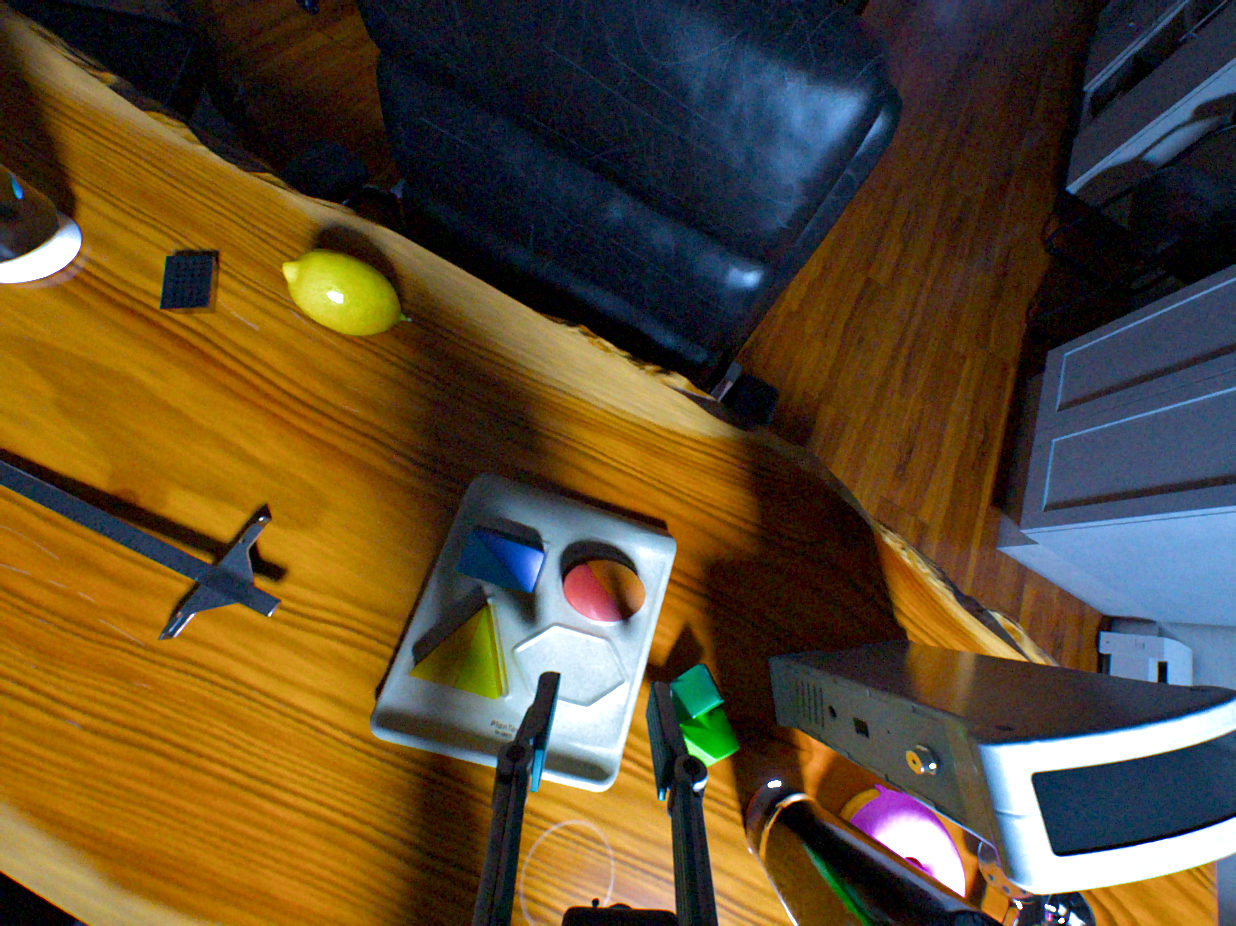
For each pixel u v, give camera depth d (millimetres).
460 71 368
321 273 287
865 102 291
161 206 346
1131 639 1243
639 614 314
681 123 328
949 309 1663
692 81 307
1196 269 1347
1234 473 873
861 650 337
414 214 519
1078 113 2358
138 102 372
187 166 362
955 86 2214
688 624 334
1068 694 203
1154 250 1374
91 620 258
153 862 233
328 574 292
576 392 375
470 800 271
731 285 430
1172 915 346
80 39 1000
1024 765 157
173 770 246
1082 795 156
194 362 315
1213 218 1344
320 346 339
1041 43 2607
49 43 371
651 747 231
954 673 253
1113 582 1214
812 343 1456
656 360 543
